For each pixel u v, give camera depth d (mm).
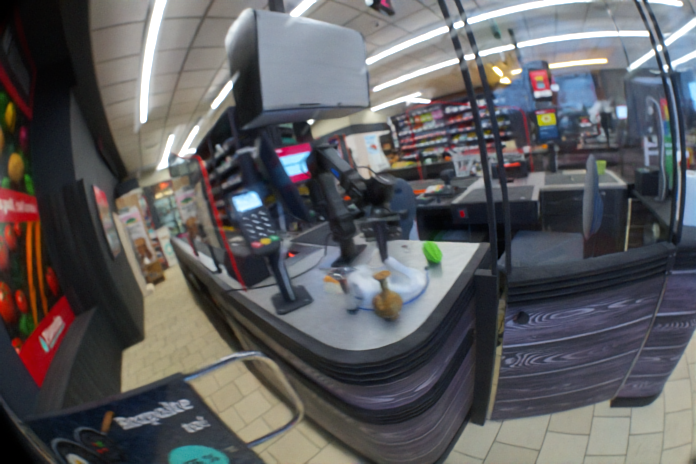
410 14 2657
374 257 926
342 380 467
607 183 996
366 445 634
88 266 1493
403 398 489
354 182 761
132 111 2650
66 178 1294
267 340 786
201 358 1612
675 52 1615
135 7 933
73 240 1366
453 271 685
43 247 980
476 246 797
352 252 933
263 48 1079
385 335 499
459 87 8046
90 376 747
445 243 890
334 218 893
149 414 330
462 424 782
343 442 818
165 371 1422
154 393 351
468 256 746
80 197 1439
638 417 354
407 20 2832
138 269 3234
